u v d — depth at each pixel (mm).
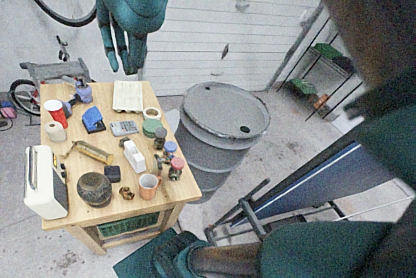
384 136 68
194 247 384
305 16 2121
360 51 73
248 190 1913
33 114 1997
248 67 2503
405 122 61
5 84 1931
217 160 1141
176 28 1874
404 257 73
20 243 1381
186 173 803
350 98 2436
